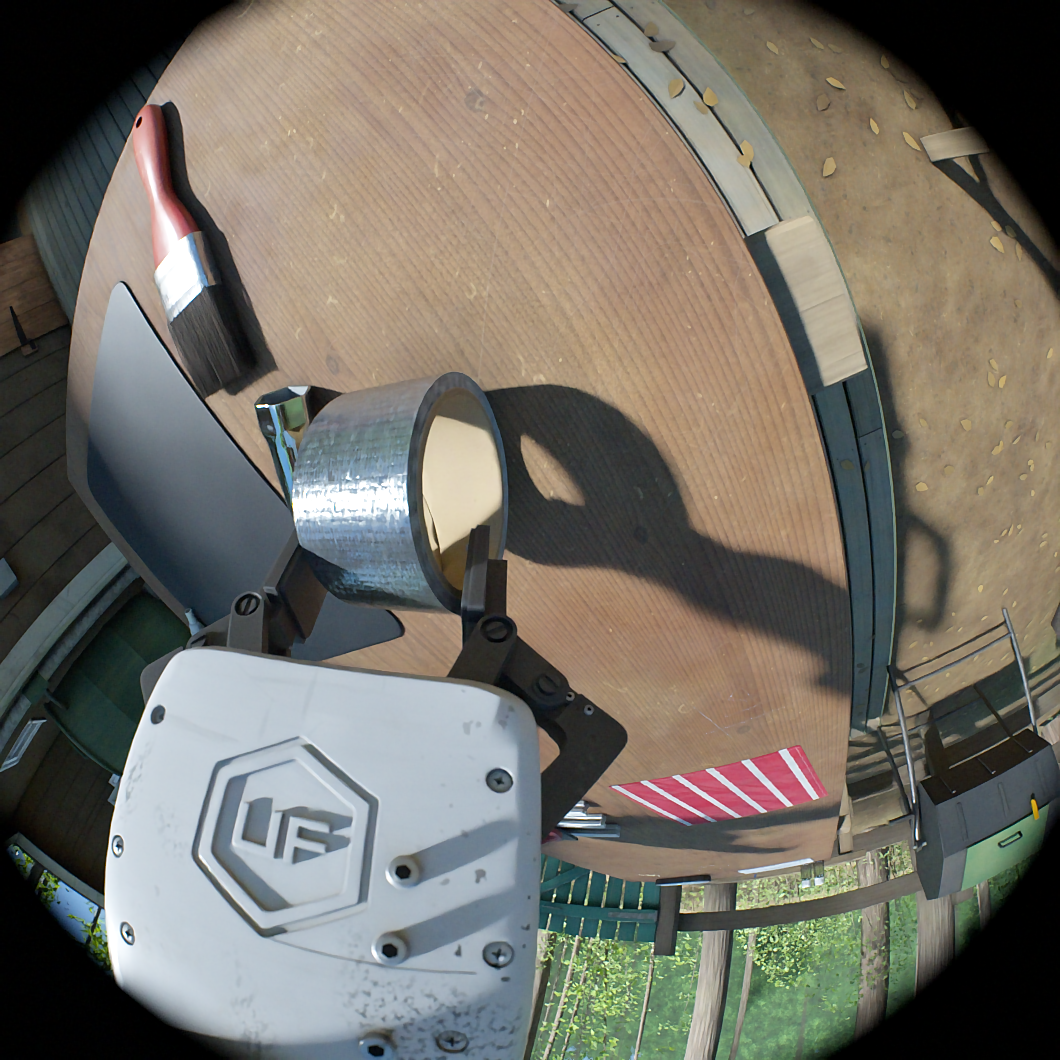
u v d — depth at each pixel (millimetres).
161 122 82
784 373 140
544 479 199
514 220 128
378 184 124
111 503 331
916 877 826
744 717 294
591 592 239
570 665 289
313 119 102
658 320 142
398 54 81
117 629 1275
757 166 506
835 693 255
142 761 53
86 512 1085
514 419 183
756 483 173
